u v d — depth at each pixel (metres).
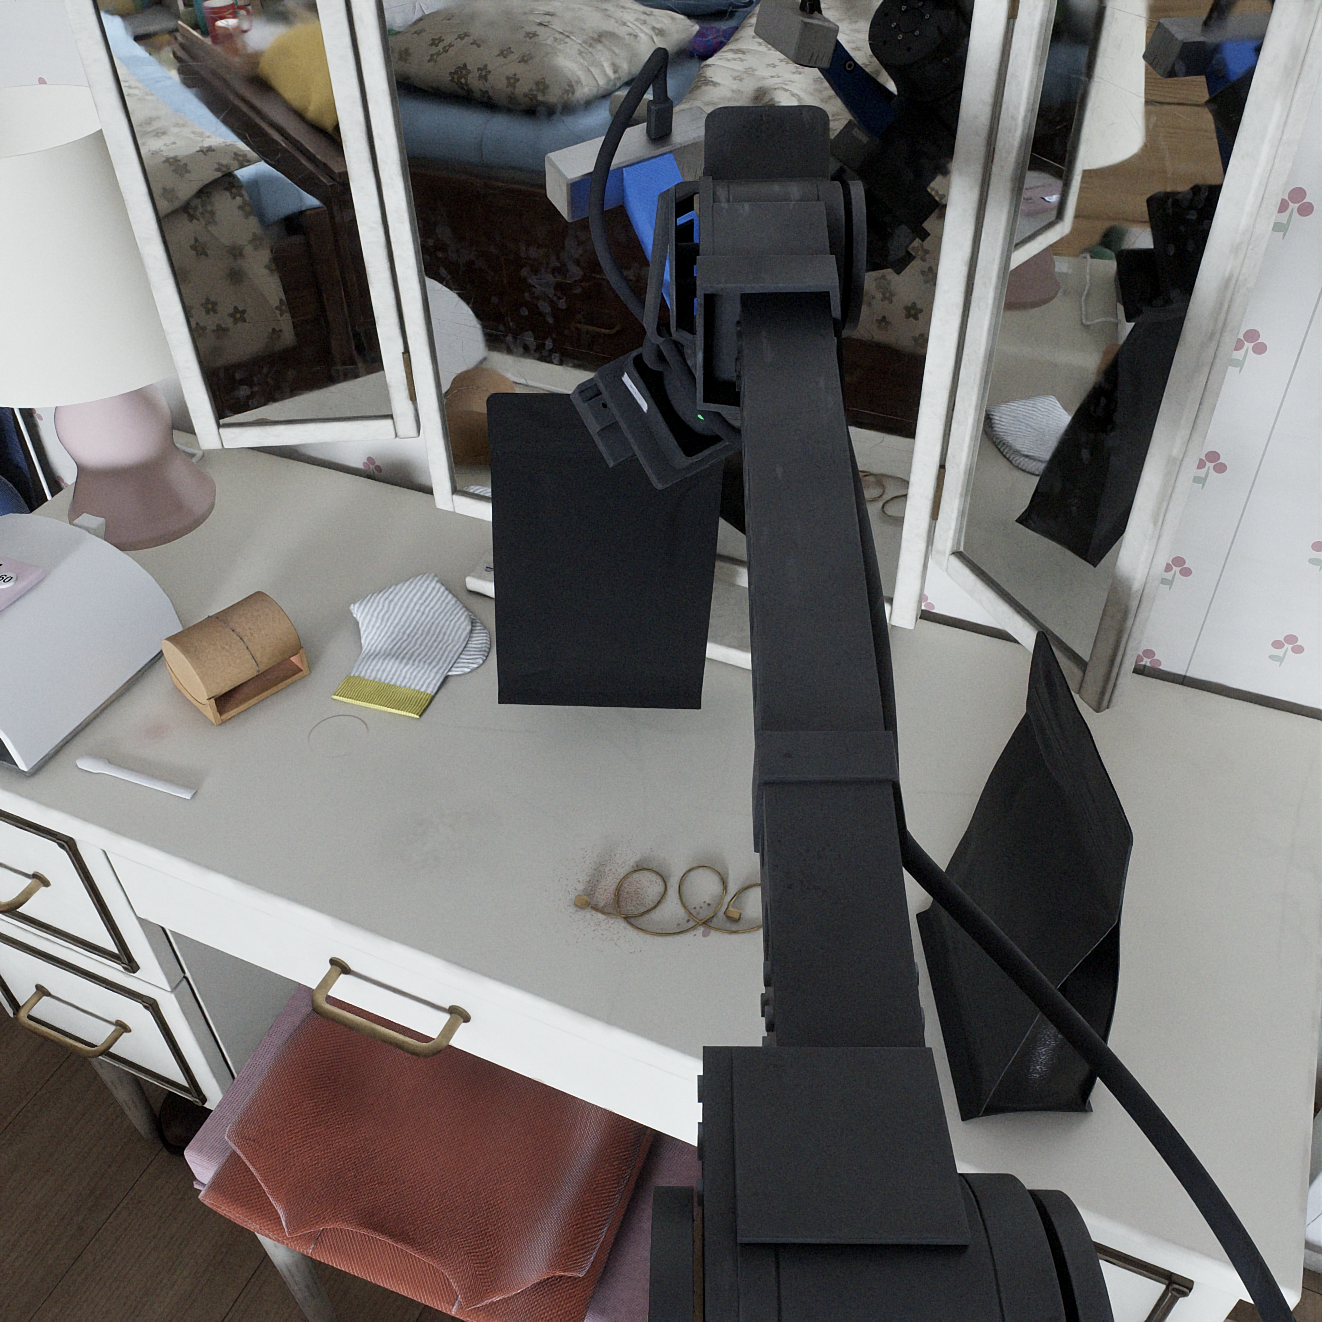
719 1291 0.224
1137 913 0.795
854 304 0.487
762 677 0.340
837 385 0.423
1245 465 0.837
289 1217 0.951
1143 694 0.942
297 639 0.952
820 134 0.556
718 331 0.475
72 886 0.983
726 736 0.918
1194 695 0.940
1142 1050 0.724
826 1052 0.263
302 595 1.050
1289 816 0.851
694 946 0.783
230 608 0.949
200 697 0.931
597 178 0.603
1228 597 0.903
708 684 0.959
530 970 0.772
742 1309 0.221
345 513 1.137
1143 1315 0.721
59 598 0.933
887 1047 0.264
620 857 0.836
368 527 1.120
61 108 0.988
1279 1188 0.663
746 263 0.449
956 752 0.901
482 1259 0.925
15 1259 1.391
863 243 0.475
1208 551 0.887
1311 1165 1.111
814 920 0.291
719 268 0.447
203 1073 1.134
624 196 0.631
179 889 0.903
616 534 0.776
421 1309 1.343
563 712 0.940
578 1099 1.005
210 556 1.093
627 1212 0.962
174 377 1.224
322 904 0.813
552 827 0.857
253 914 0.878
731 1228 0.233
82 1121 1.510
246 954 0.926
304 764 0.906
